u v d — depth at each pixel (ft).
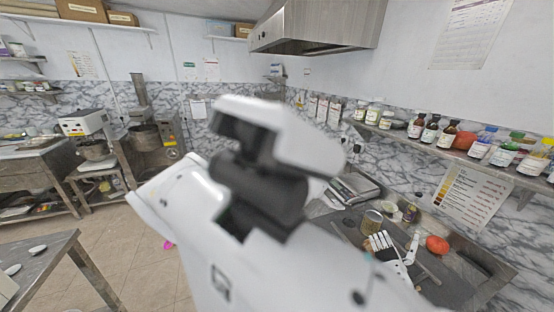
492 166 1.951
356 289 0.403
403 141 2.726
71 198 6.339
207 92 8.579
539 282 2.128
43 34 5.953
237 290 0.505
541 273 2.106
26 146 5.460
